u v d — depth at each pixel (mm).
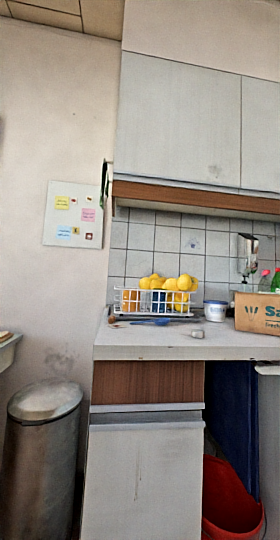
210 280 1161
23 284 1018
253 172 901
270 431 665
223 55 939
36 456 667
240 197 906
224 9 965
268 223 1251
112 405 481
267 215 1146
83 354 1026
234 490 734
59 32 1172
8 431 695
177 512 481
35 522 652
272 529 632
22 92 1111
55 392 784
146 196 844
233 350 517
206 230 1188
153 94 868
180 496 485
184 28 922
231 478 748
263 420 698
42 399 742
